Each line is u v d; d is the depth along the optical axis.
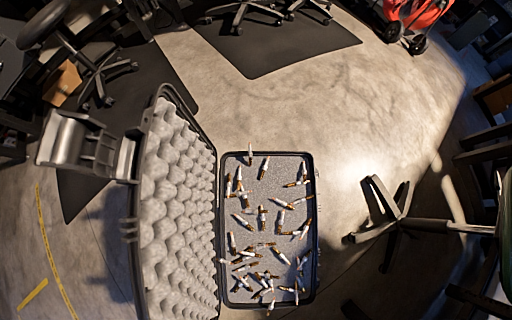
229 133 0.597
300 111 0.620
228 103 0.623
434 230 0.296
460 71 0.852
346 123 0.616
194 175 0.265
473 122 0.691
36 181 0.546
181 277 0.182
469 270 0.458
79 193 0.540
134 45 0.735
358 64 0.701
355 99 0.644
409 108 0.656
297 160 0.446
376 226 0.489
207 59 0.680
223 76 0.654
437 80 0.748
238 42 0.705
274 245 0.403
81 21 0.548
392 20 0.686
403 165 0.586
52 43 0.495
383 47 0.767
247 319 0.466
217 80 0.649
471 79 0.855
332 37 0.742
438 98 0.701
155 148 0.144
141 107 0.623
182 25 0.756
